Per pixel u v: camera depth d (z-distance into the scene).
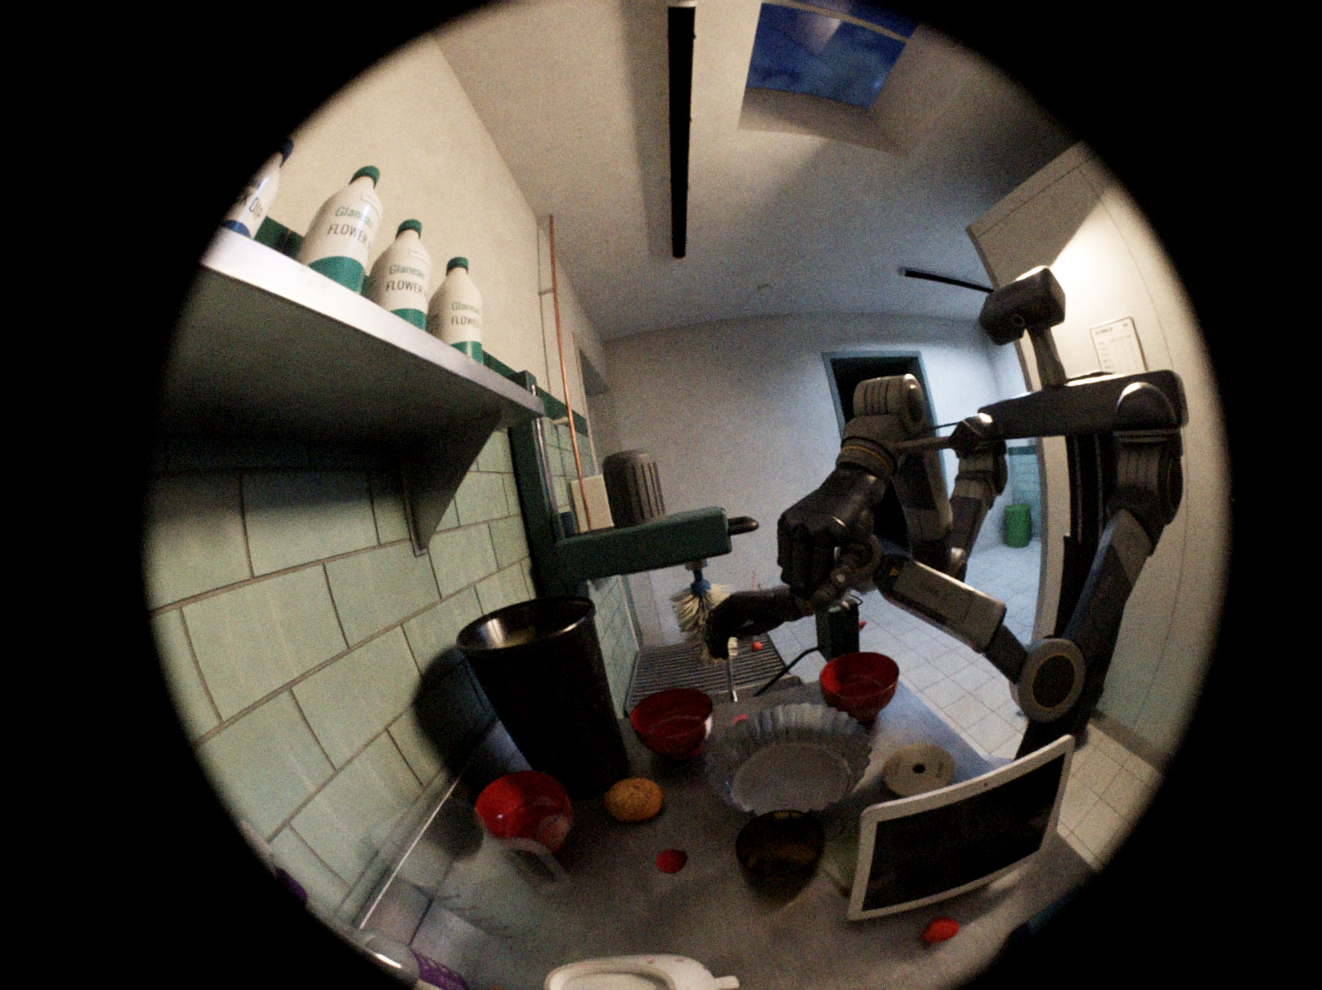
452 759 0.325
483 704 0.450
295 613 0.168
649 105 0.552
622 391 2.638
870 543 0.399
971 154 0.499
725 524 0.751
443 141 0.305
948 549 0.397
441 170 0.351
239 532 0.110
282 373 0.102
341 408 0.196
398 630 0.321
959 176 0.686
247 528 0.121
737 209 1.231
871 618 2.365
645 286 1.888
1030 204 0.413
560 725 0.334
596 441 2.671
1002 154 0.384
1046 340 0.291
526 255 0.948
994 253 0.765
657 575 2.772
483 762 0.368
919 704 0.394
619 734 0.416
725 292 2.131
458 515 0.520
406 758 0.247
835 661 0.492
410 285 0.234
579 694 0.352
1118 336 0.337
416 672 0.329
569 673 0.345
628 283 1.811
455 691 0.395
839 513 0.267
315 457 0.221
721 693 1.134
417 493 0.392
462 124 0.336
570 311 1.580
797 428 2.690
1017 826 0.091
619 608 1.583
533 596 0.755
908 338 2.625
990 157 0.450
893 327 2.614
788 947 0.110
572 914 0.164
